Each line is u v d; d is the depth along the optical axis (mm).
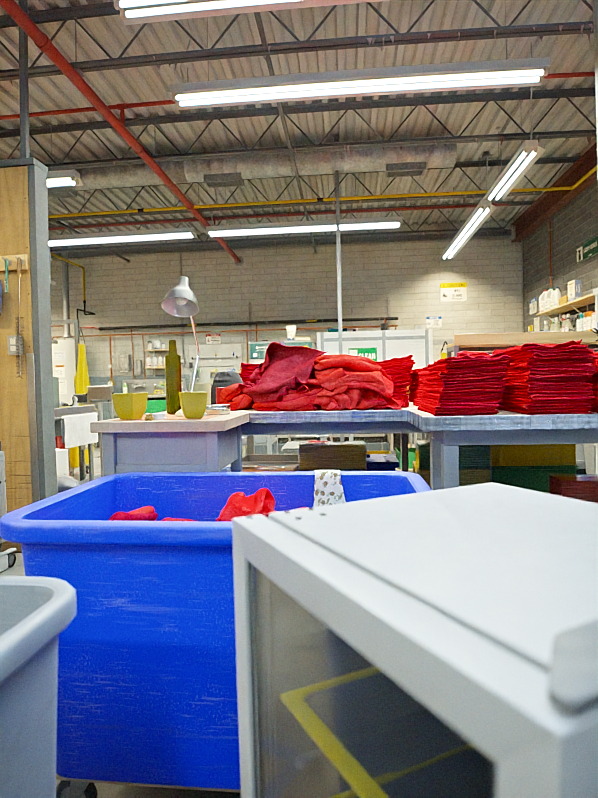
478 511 682
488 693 289
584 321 5804
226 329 8928
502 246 8443
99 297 9122
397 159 5334
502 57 4153
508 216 8221
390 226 6530
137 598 1109
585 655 300
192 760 1130
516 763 272
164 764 1138
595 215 5920
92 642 1128
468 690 303
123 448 1760
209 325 8858
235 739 1116
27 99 3256
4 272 3235
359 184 6862
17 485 3280
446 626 364
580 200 6284
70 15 3466
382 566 487
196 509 1663
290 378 2116
